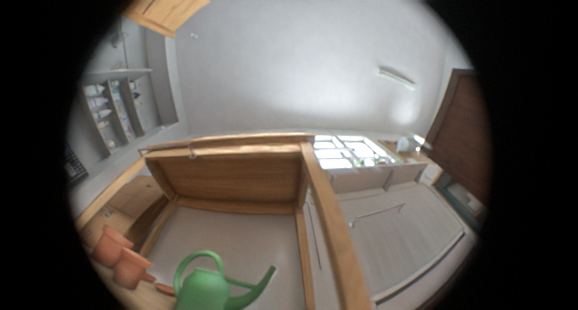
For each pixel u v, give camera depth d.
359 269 0.115
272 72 1.551
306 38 1.241
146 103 1.357
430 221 0.429
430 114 1.669
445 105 0.174
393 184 0.794
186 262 0.237
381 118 1.895
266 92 1.722
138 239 0.340
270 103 1.822
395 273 0.286
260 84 1.649
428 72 1.136
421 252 0.305
